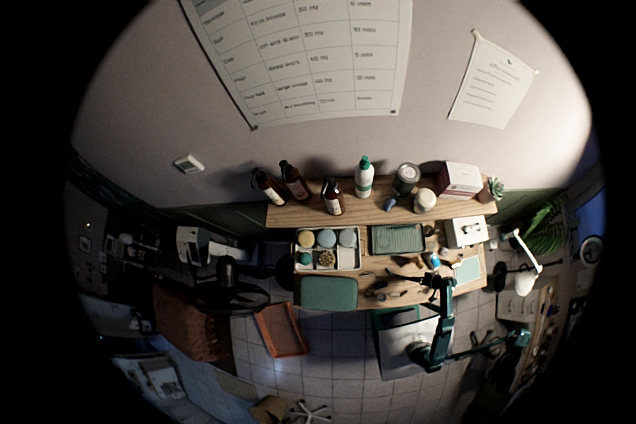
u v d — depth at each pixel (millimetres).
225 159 431
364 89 255
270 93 254
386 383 1043
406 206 480
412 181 398
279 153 428
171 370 851
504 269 1256
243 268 833
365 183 417
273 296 1574
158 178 475
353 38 166
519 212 994
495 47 101
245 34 139
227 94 240
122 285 1014
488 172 473
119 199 838
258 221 1038
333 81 241
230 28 121
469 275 733
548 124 168
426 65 193
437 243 852
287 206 526
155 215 1324
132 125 201
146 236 2071
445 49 154
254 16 114
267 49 173
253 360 1267
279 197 480
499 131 284
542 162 328
